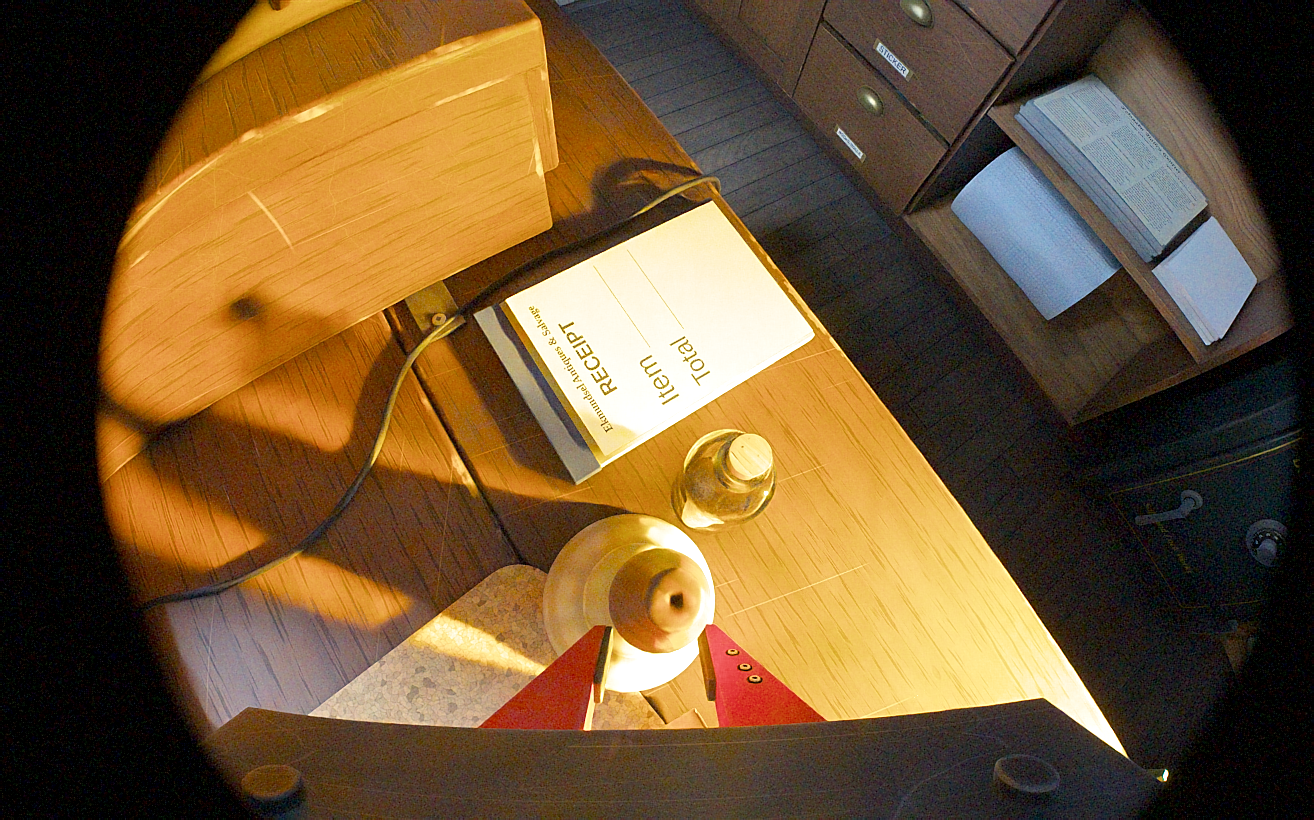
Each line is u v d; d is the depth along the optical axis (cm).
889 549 27.9
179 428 24.5
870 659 26.0
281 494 24.4
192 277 18.5
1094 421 141.4
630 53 160.3
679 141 150.9
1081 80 106.4
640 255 30.2
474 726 22.3
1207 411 97.3
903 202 136.1
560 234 31.2
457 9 18.3
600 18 164.2
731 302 30.1
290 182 18.3
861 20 115.4
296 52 16.8
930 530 28.6
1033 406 139.7
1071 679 27.0
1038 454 135.3
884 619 26.7
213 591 22.2
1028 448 135.4
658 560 11.6
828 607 26.6
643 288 29.6
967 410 136.2
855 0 113.4
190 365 21.9
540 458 26.9
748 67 163.7
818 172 154.6
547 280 28.9
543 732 5.4
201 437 24.5
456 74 18.5
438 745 5.0
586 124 34.1
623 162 33.5
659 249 30.5
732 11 148.2
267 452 24.9
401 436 26.2
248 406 25.4
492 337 27.8
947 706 25.7
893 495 28.9
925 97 113.5
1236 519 90.1
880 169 136.6
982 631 27.2
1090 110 102.7
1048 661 27.2
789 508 27.9
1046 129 100.1
